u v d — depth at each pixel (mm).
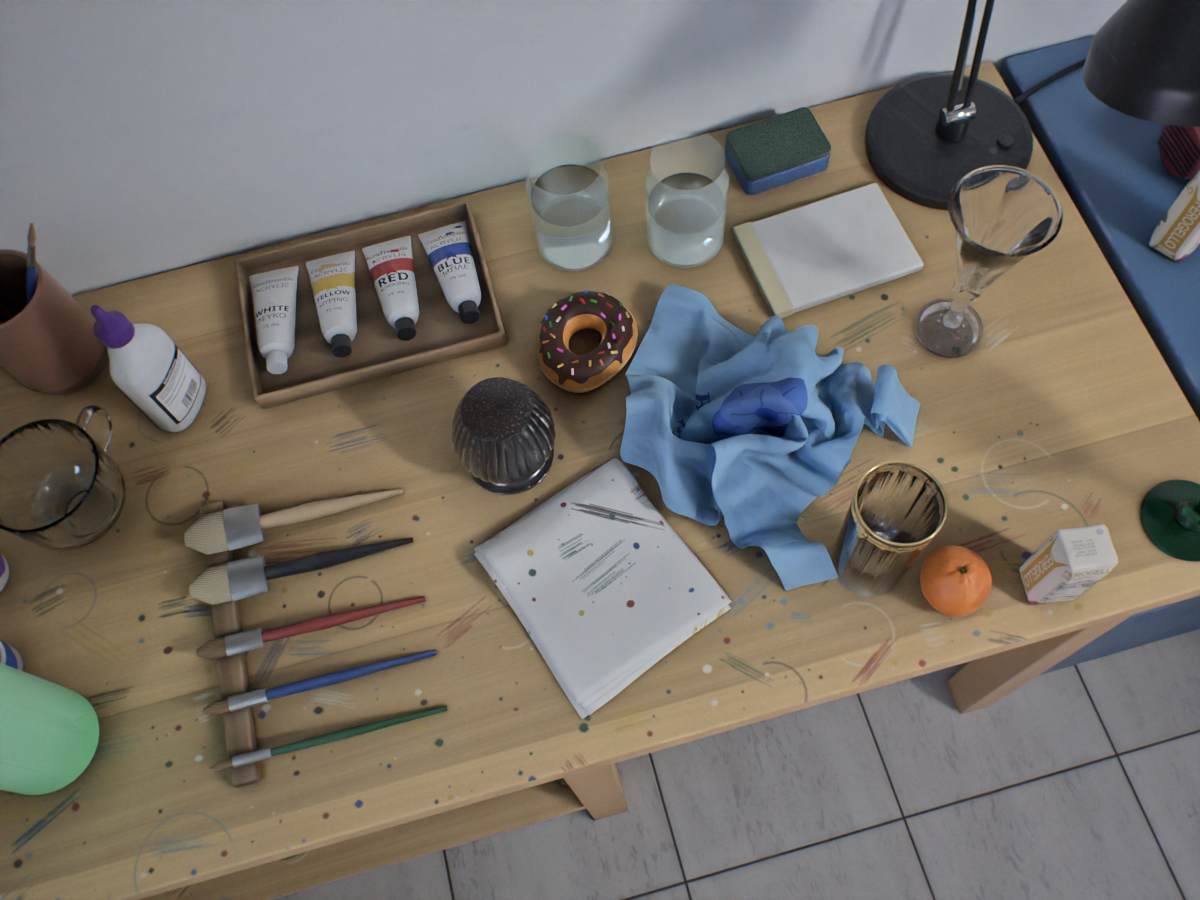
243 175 1009
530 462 909
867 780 1598
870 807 1582
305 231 1103
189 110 922
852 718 1637
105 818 866
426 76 959
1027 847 1545
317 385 1004
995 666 1427
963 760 1601
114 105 896
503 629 912
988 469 945
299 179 1033
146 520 976
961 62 998
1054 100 1113
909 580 907
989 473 943
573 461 974
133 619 936
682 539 935
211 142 961
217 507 962
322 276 1055
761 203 1081
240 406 1020
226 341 1052
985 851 1547
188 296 1078
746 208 1080
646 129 1102
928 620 892
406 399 1012
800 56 1065
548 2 920
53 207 981
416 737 878
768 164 1061
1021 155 1063
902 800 1583
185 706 901
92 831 863
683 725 868
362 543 953
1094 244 1036
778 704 871
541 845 1589
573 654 891
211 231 1066
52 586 954
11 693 767
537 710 881
